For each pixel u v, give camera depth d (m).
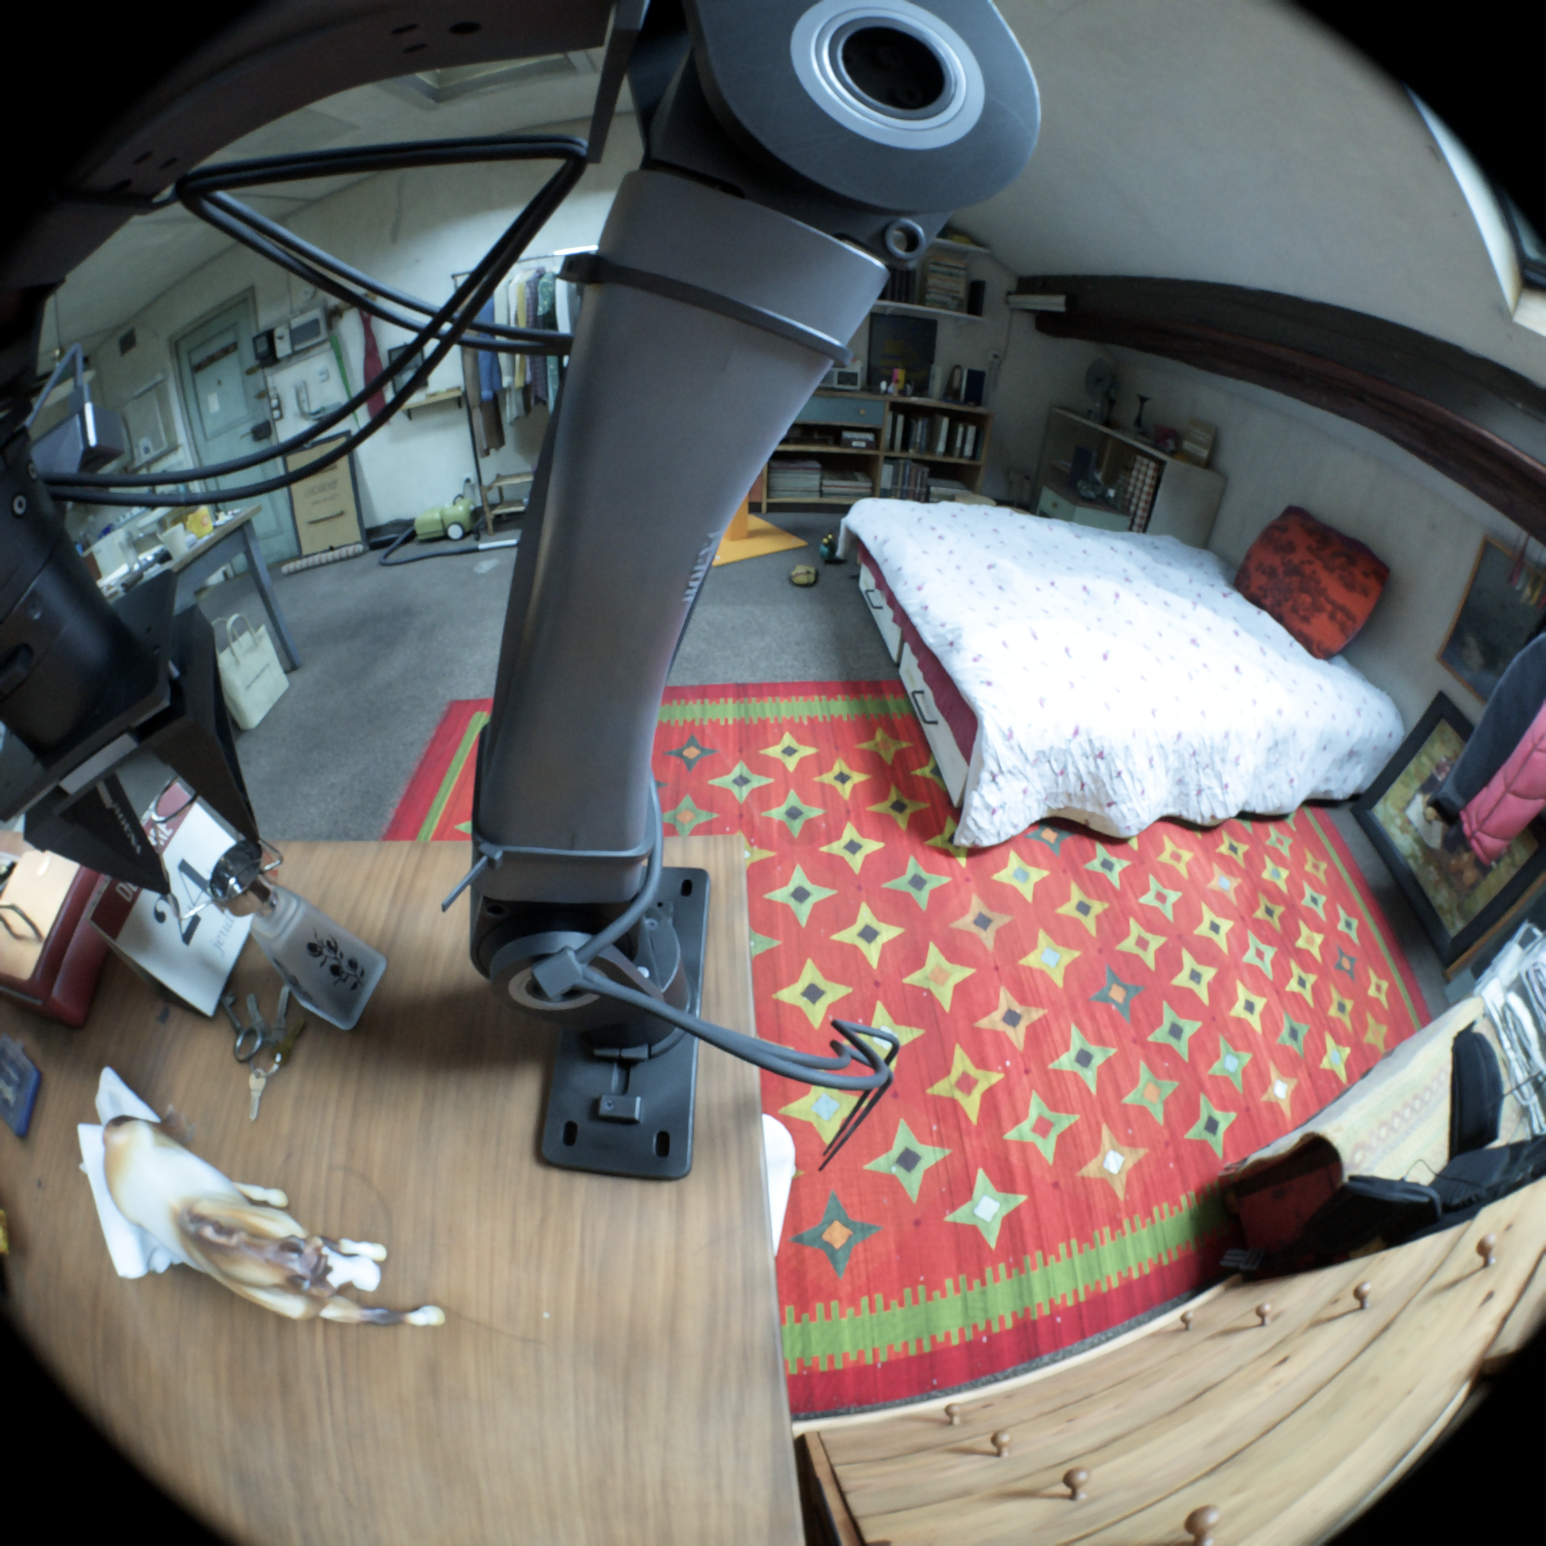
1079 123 0.686
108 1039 0.201
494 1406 0.131
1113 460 2.547
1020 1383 0.468
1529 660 0.465
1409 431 0.671
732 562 2.492
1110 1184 0.760
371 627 2.125
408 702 1.716
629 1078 0.266
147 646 0.111
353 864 0.356
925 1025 1.024
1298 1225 0.471
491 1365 0.148
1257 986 1.023
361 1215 0.190
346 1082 0.243
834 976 1.100
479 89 0.893
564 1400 0.142
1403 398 0.598
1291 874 1.267
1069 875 1.284
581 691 0.128
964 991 1.075
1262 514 1.856
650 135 0.075
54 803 0.088
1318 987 0.992
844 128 0.050
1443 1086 0.425
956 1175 0.809
